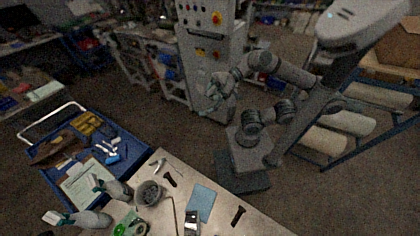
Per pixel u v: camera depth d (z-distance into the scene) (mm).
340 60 306
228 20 799
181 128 2107
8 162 1887
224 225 635
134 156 943
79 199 786
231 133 942
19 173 1779
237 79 538
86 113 1201
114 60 3627
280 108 675
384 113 2097
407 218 1304
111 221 666
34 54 2690
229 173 1356
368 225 1286
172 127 2128
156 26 1769
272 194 1486
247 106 2332
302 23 3893
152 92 2696
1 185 1692
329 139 1389
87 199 784
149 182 732
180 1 864
